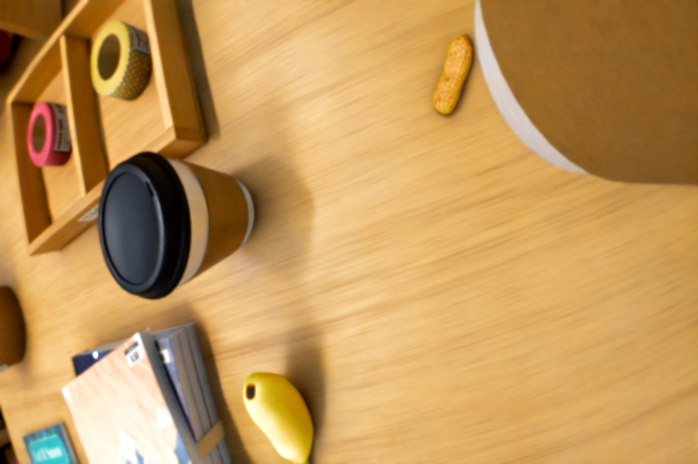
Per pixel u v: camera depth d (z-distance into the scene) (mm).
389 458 260
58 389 367
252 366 284
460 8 226
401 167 244
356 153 251
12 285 384
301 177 262
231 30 270
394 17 238
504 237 229
